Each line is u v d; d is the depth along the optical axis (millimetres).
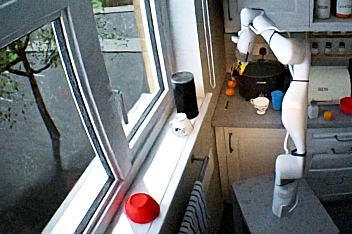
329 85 1497
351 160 1443
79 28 642
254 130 1480
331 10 1652
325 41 1789
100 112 722
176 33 1276
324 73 1548
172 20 1255
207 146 1426
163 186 848
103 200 705
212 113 1556
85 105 687
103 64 771
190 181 1107
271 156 1535
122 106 799
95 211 658
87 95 686
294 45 880
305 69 906
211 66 1542
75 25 626
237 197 1101
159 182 866
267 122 1433
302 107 873
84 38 663
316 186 1577
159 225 690
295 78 928
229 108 1596
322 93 1498
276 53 938
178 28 1264
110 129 766
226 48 1958
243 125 1465
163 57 1231
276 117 1465
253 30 1197
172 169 925
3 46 411
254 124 1448
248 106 1596
